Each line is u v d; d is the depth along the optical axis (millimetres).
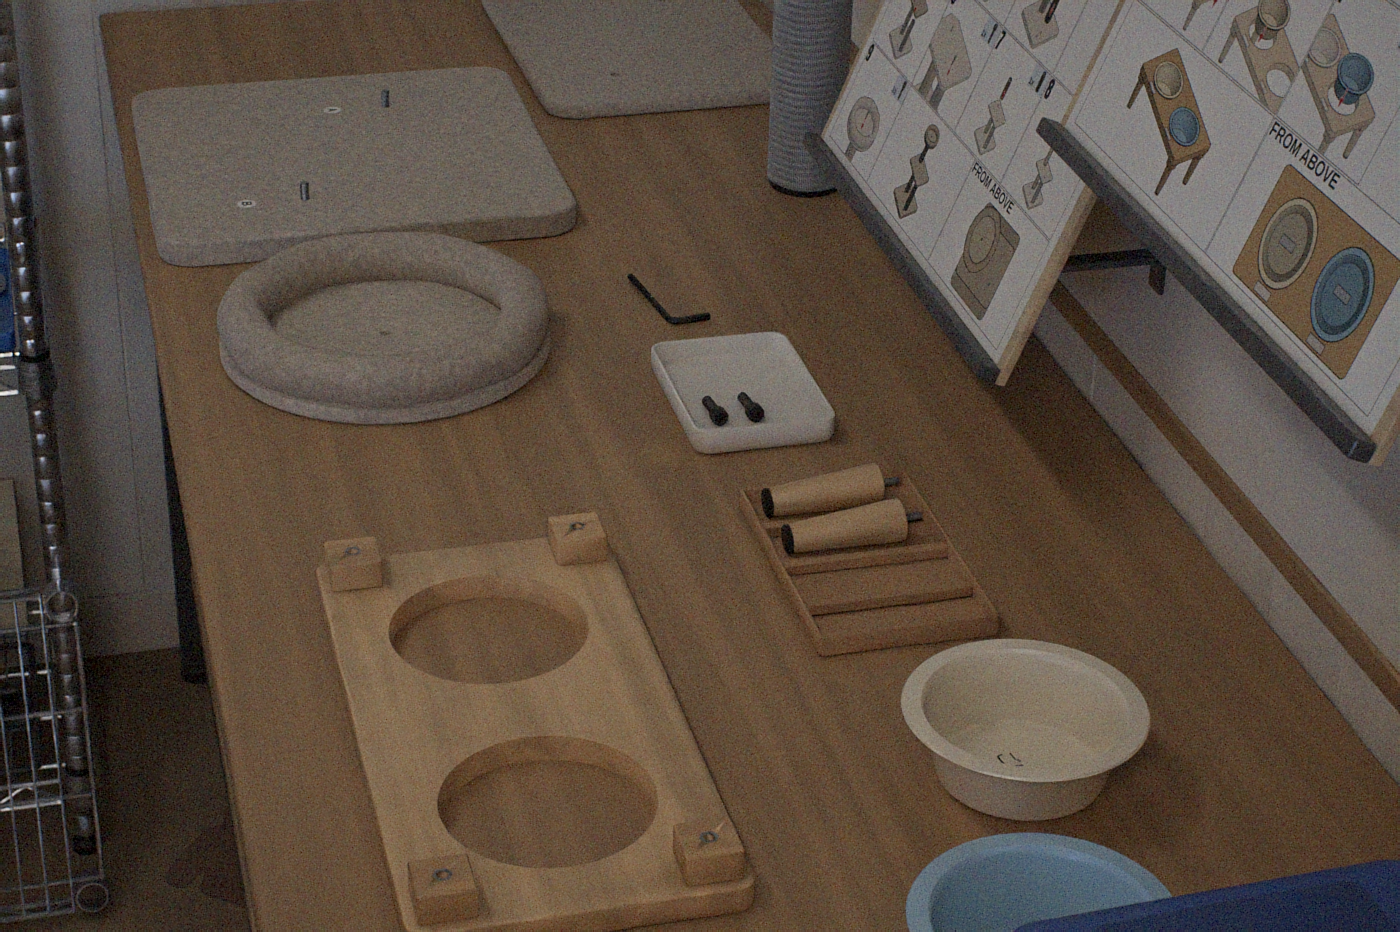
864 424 2018
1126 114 1634
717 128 2531
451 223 2272
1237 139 1516
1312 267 1422
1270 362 1413
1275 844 1573
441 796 1577
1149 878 1460
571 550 1790
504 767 1622
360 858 1540
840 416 2029
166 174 2343
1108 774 1595
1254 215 1483
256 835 1557
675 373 2078
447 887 1459
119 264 2929
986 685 1662
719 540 1863
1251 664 1742
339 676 1689
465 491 1915
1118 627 1777
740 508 1899
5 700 2874
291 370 1991
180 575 3035
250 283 2095
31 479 3024
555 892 1489
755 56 2657
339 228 2251
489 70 2583
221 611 1768
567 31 2707
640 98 2550
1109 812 1597
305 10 2789
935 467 1963
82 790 2780
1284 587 1764
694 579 1817
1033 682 1663
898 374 2092
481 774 1615
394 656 1693
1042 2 1933
